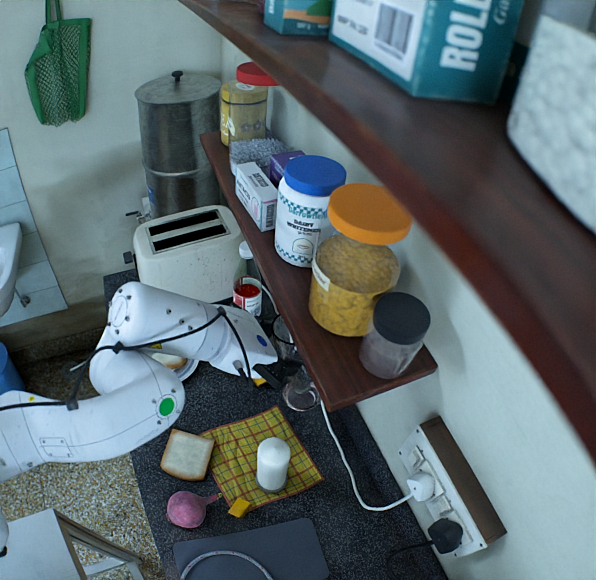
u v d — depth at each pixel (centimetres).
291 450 81.6
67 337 179.3
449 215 13.5
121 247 159.4
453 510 48.3
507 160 16.9
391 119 18.0
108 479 148.8
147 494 71.4
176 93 96.6
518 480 41.1
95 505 140.0
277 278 60.7
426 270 51.6
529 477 39.2
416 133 17.2
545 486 36.7
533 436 38.2
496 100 22.2
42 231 136.5
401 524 70.0
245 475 77.0
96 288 168.4
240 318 59.5
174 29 105.5
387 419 70.9
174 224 96.6
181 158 109.0
